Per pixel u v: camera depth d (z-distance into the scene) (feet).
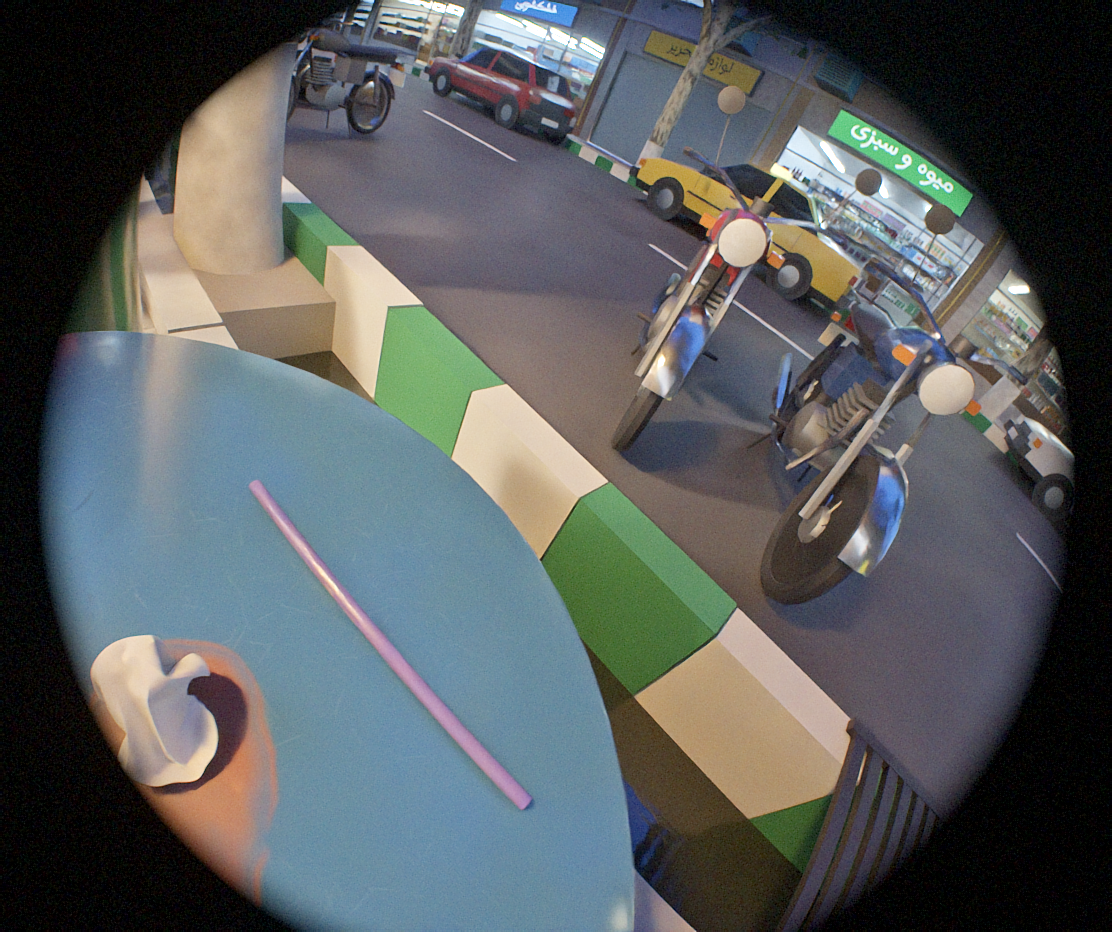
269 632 0.623
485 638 0.753
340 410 0.985
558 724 0.699
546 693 0.727
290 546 0.727
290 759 0.527
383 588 0.744
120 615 0.544
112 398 0.761
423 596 0.762
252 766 0.501
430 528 0.863
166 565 0.619
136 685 0.443
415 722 0.622
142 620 0.555
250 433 0.846
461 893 0.496
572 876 0.553
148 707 0.420
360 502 0.842
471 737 0.618
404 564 0.789
